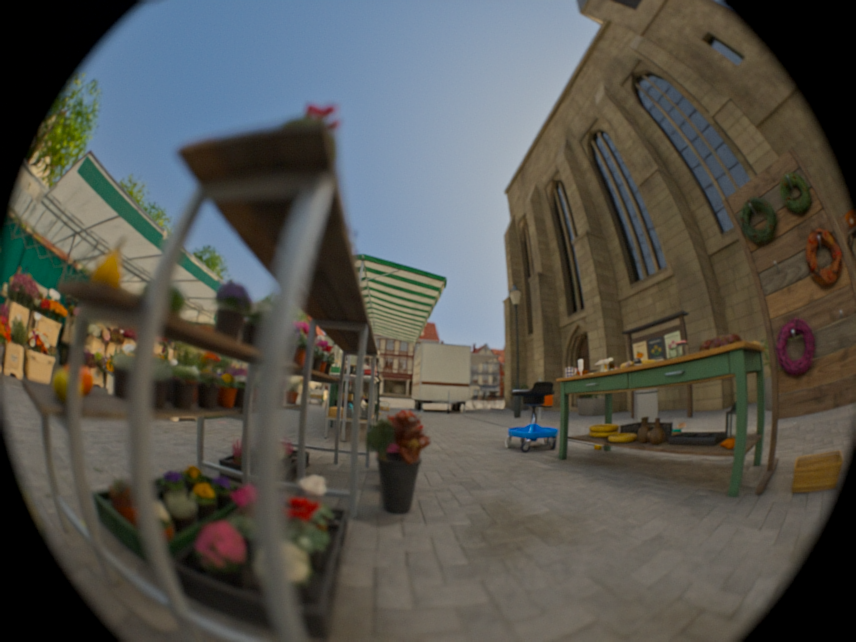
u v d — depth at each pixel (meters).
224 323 0.607
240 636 0.136
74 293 0.141
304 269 0.314
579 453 2.260
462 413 9.423
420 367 9.883
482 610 0.415
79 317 0.187
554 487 1.386
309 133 0.263
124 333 2.231
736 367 0.684
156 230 2.151
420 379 9.484
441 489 1.461
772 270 0.558
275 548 0.202
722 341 0.807
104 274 0.215
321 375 1.454
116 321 0.216
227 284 0.626
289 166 0.316
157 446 0.999
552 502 1.152
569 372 2.243
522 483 1.533
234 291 0.627
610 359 1.840
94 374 1.421
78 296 0.155
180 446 1.195
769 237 0.524
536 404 2.795
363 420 2.872
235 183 0.307
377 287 4.173
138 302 0.231
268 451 0.235
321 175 0.331
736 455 0.565
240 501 0.511
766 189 0.459
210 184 0.300
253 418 0.240
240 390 1.055
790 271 0.417
